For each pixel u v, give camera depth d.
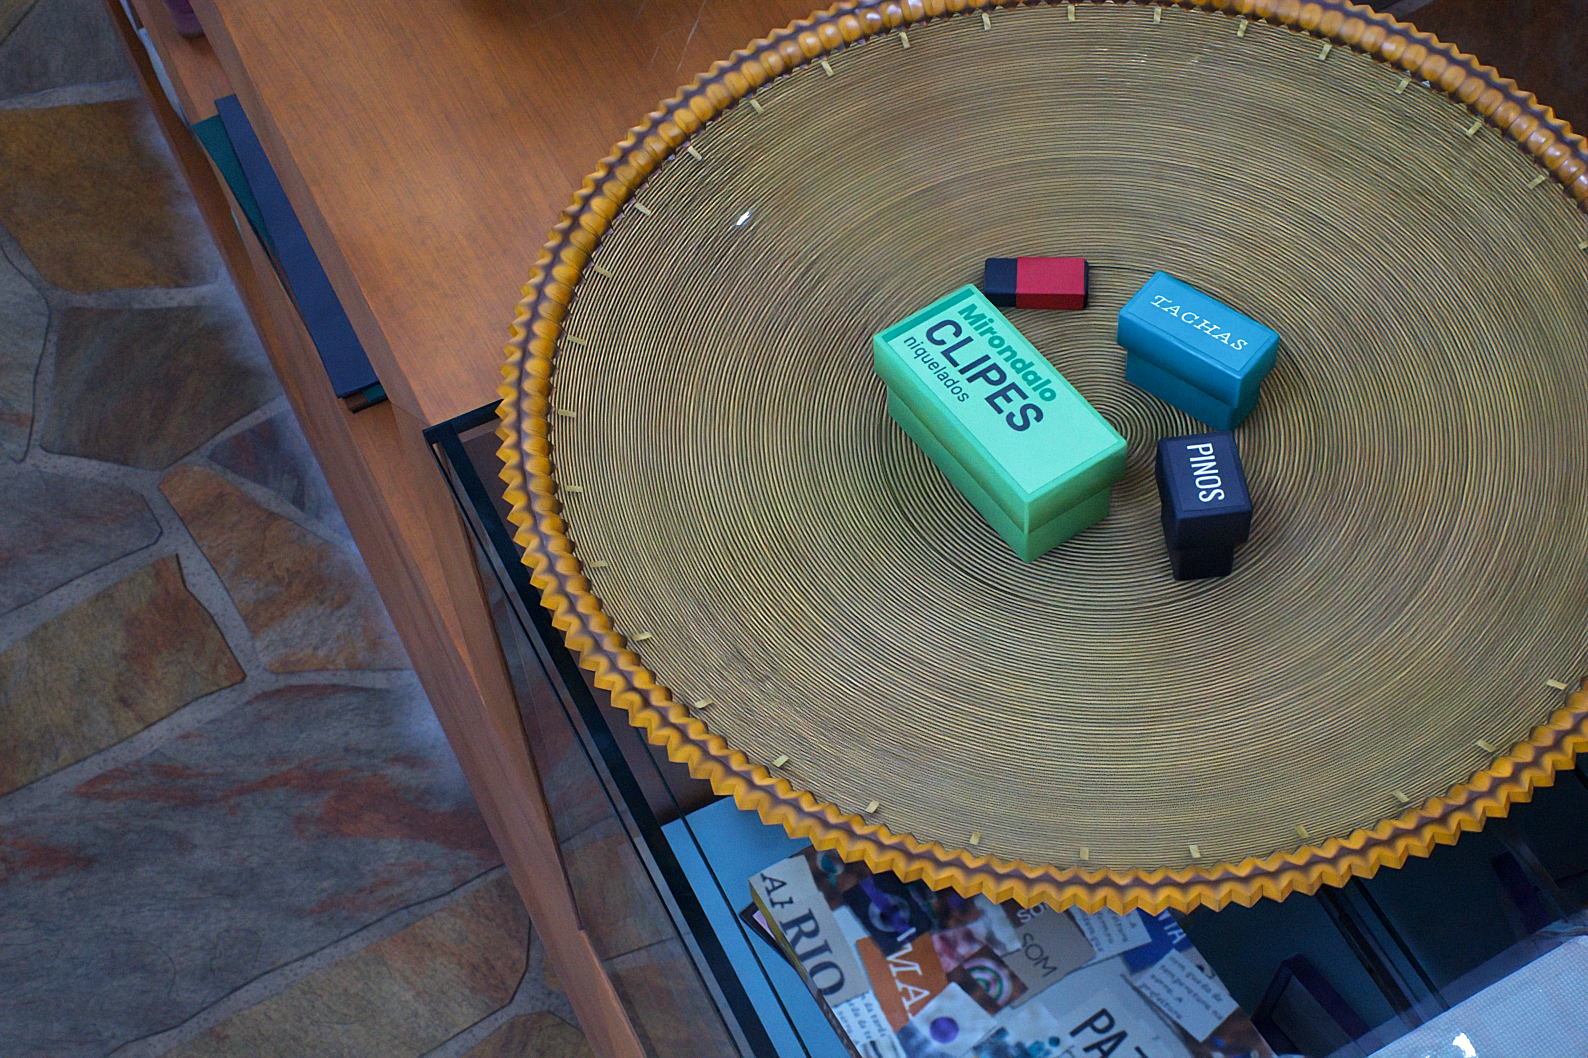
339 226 1.141
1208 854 0.871
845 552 0.988
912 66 1.119
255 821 2.101
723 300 1.060
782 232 1.082
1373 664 0.938
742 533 0.989
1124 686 0.943
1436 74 1.081
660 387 1.029
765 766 0.895
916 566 0.985
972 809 0.894
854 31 1.116
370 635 2.208
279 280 1.660
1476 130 1.068
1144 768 0.914
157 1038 1.989
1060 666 0.951
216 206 2.255
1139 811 0.895
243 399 2.377
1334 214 1.076
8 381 2.405
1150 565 0.983
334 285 1.242
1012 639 0.961
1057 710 0.936
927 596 0.975
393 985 2.004
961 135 1.111
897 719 0.932
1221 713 0.930
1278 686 0.937
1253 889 0.847
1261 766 0.910
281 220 1.668
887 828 0.877
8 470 2.342
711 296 1.060
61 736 2.160
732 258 1.071
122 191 2.550
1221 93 1.110
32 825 2.109
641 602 0.951
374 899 2.051
